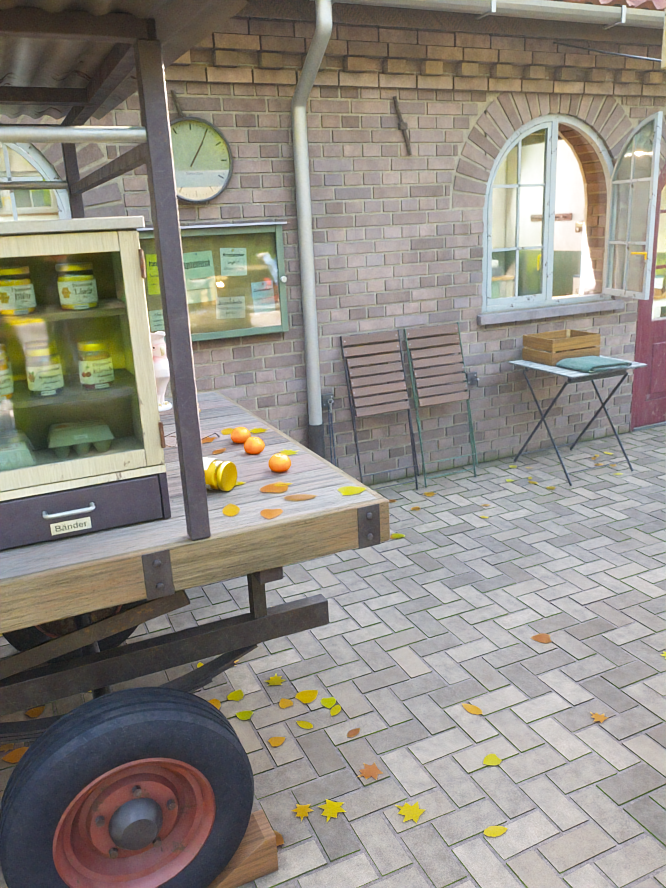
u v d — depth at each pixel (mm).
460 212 4662
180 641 2017
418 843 2062
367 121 4256
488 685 2736
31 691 1874
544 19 4156
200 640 2042
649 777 2258
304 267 4209
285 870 1994
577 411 5474
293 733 2532
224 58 3785
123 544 1615
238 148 3987
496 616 3204
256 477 2004
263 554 1691
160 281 1479
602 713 2560
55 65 1774
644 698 2624
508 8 3911
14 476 1574
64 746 1647
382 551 3889
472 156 4597
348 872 1981
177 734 1728
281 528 1694
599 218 5375
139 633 3206
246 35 3797
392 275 4568
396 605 3337
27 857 1642
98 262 1825
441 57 4273
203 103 3858
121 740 1671
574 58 4647
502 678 2774
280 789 2284
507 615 3217
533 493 4597
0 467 1606
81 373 1643
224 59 3786
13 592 1473
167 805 1796
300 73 4000
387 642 3048
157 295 3980
